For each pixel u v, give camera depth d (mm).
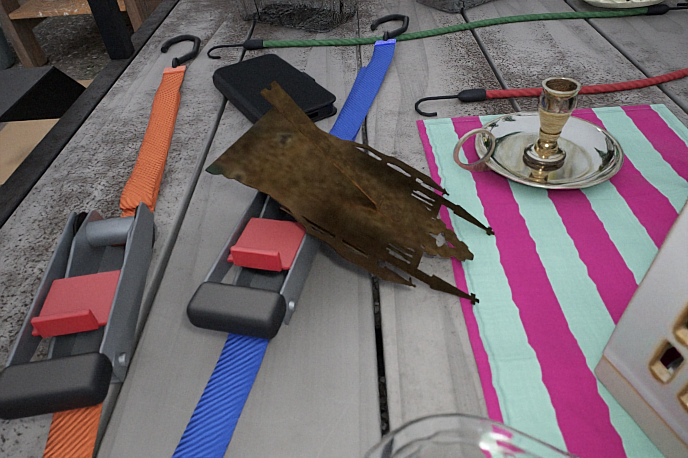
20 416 230
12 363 243
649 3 607
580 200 359
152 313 310
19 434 254
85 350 289
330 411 252
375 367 270
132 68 612
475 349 271
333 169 324
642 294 207
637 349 219
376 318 825
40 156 466
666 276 193
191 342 291
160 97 525
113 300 267
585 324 279
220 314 253
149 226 339
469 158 411
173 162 441
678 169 380
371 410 251
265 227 310
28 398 224
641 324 213
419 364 269
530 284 304
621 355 230
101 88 573
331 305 305
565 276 307
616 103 464
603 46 563
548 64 538
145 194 391
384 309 300
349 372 268
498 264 319
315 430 245
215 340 291
